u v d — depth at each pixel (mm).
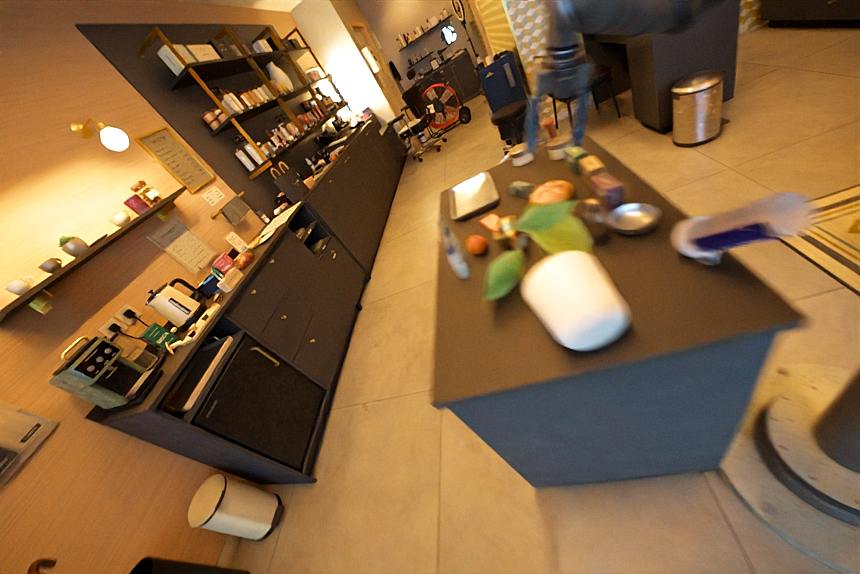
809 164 1272
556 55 489
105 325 1282
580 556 826
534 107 581
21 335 1042
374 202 3283
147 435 1205
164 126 1829
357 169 3176
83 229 1319
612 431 607
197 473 1414
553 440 654
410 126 4271
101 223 1392
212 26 2497
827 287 938
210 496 1245
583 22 445
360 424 1615
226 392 1255
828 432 597
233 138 2336
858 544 565
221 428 1185
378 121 4907
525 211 569
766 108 1654
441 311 700
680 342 394
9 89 1204
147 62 1843
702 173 1579
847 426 542
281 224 1988
